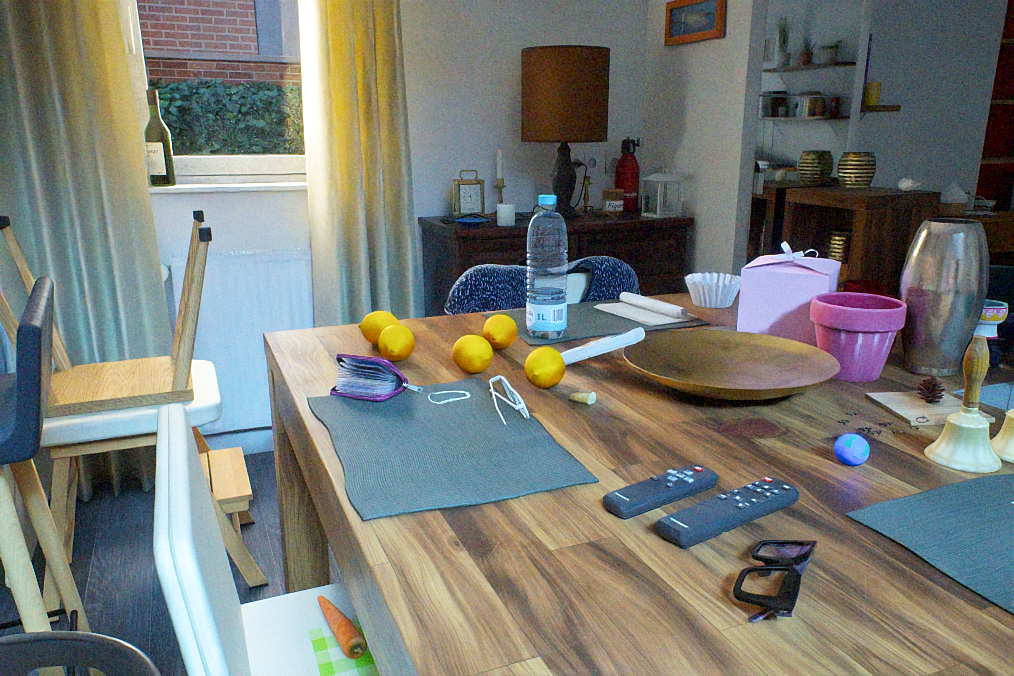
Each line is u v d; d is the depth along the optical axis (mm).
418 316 2828
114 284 2393
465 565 757
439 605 695
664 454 1012
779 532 820
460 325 1666
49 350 1324
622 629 662
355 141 2557
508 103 2993
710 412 1160
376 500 882
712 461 991
